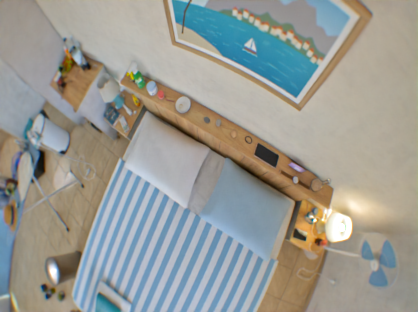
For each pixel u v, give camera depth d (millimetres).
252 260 1151
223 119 950
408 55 154
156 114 1445
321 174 825
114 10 587
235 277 1121
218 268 1141
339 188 808
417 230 452
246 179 1189
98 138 1952
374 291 673
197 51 596
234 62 557
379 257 684
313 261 1567
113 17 635
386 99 276
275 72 489
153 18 557
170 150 1235
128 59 953
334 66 330
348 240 1264
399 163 358
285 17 322
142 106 1485
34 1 646
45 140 1494
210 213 1151
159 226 1217
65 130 1998
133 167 1239
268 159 885
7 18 452
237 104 785
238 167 1254
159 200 1265
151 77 1018
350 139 492
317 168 805
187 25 510
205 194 1288
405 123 258
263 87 572
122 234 1195
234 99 765
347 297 925
